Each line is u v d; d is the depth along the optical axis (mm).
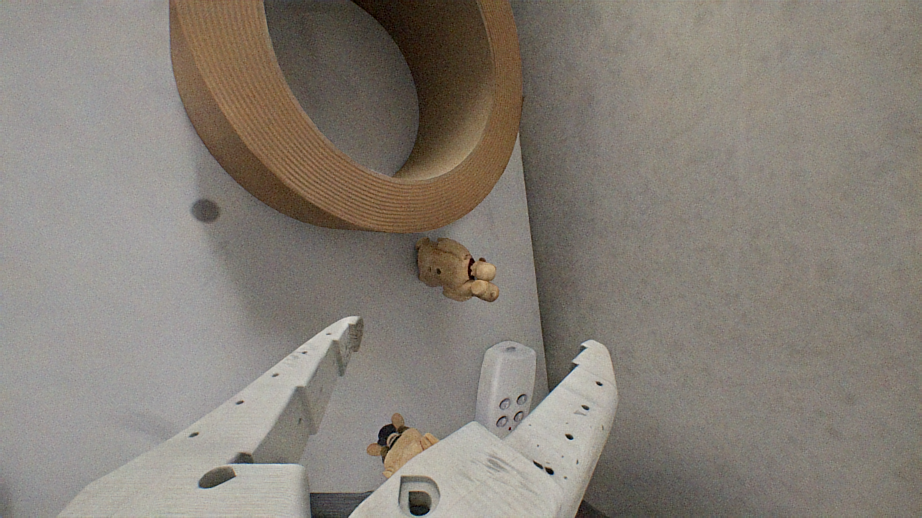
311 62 132
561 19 189
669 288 191
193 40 71
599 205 207
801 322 153
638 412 233
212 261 119
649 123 173
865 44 116
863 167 125
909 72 112
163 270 111
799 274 148
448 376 196
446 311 190
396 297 168
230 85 76
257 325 130
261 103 80
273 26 123
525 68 215
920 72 110
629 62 171
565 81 198
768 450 179
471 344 205
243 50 77
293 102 85
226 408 75
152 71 104
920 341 128
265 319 132
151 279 109
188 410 120
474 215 195
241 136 79
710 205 164
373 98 149
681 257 181
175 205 111
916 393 133
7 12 86
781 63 132
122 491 52
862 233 131
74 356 100
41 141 92
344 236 148
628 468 255
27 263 93
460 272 141
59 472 101
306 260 139
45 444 99
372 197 101
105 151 100
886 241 127
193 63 73
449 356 195
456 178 120
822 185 134
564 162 215
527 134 229
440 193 116
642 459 243
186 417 119
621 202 196
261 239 128
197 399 121
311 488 151
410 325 175
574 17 184
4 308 91
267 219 128
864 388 144
